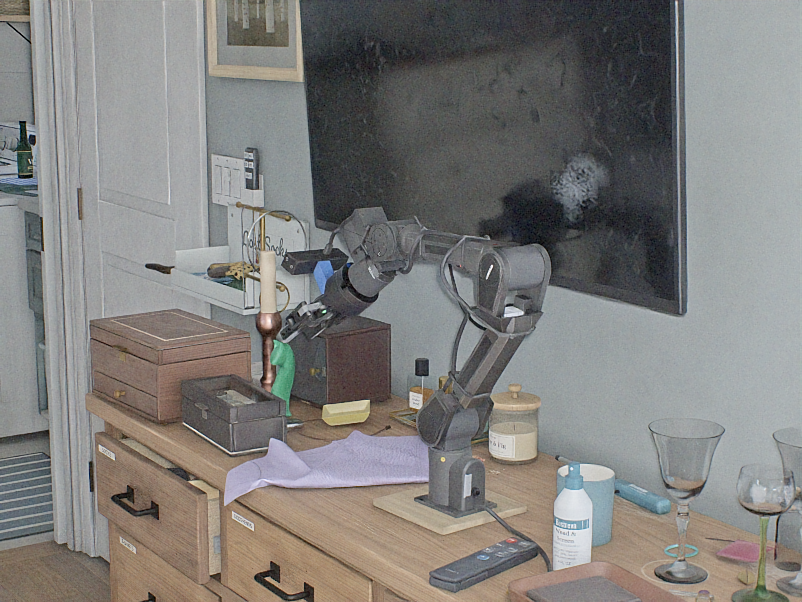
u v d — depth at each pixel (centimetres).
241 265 320.2
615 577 188.5
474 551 201.7
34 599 403.6
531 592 182.2
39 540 448.3
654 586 182.1
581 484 191.3
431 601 189.8
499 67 220.0
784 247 202.1
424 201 242.9
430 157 239.2
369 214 226.9
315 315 232.6
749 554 197.4
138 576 278.6
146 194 377.8
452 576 187.7
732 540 206.1
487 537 207.0
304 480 226.3
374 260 221.8
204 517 245.9
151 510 258.6
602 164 204.6
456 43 227.9
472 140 228.8
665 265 197.6
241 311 304.5
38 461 525.4
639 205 199.8
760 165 204.1
